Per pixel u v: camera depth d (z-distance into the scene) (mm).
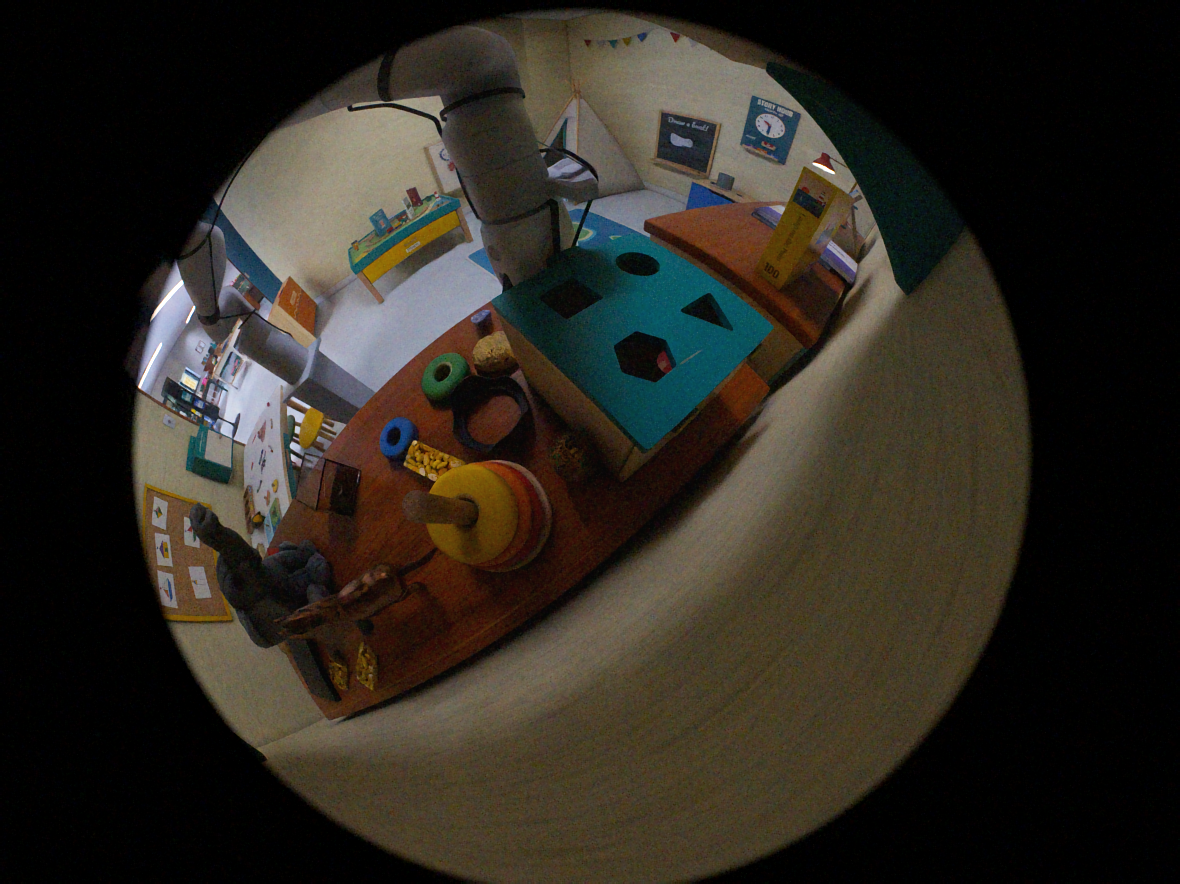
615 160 1563
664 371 281
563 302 256
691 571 130
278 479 609
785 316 260
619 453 217
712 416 320
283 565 203
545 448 316
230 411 1578
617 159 1559
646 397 170
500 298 202
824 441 105
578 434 235
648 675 71
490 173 111
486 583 275
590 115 1017
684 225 309
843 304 286
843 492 65
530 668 148
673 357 179
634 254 220
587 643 136
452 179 1370
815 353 277
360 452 326
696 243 291
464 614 264
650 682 66
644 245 221
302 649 204
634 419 167
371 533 292
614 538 286
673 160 1413
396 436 326
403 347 1373
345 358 1412
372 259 1182
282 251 822
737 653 52
